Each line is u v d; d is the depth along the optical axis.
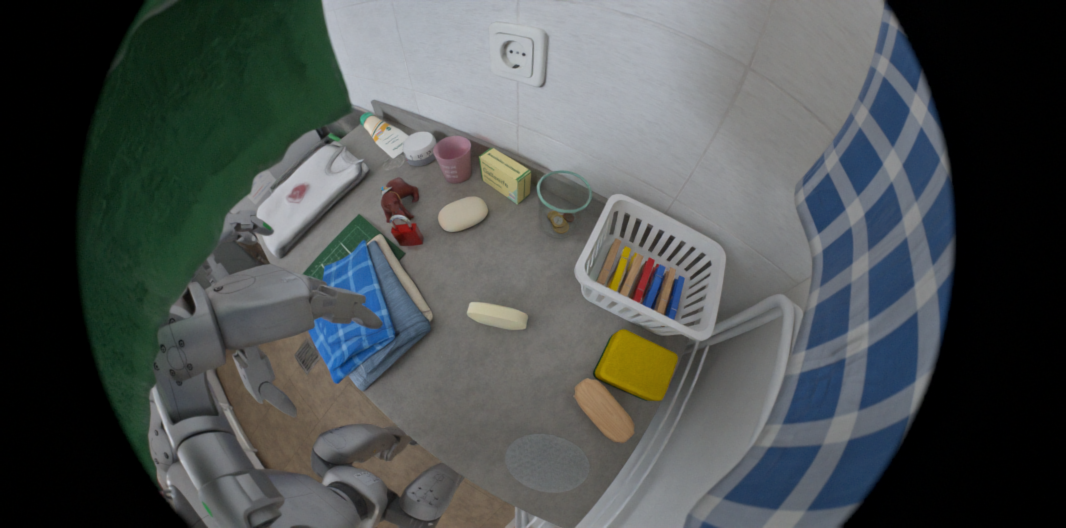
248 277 0.134
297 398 0.948
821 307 0.059
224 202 0.053
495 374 0.309
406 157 0.481
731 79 0.174
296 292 0.144
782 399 0.053
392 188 0.409
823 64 0.088
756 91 0.163
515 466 0.246
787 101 0.144
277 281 0.142
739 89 0.175
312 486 0.209
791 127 0.157
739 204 0.260
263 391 0.123
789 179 0.191
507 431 0.271
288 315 0.135
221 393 0.784
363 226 0.420
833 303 0.051
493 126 0.432
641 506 0.253
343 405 0.971
